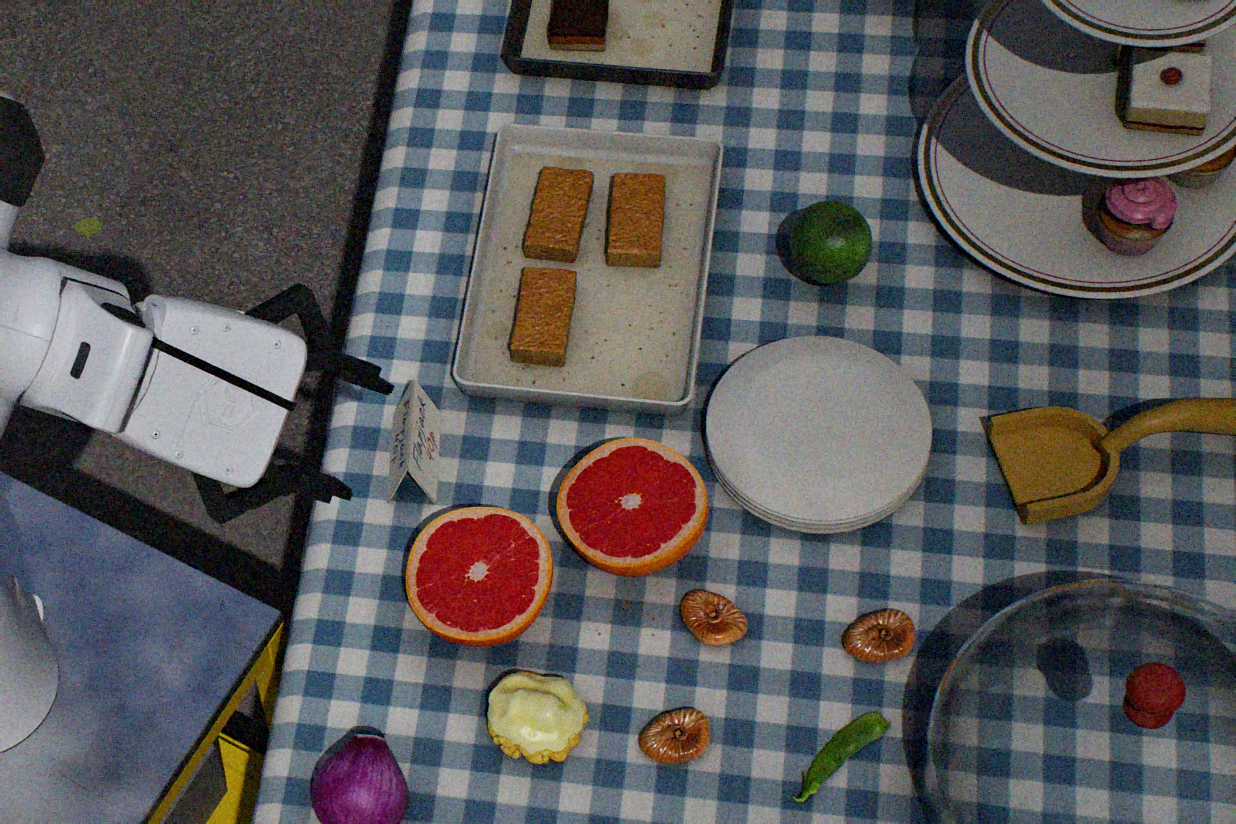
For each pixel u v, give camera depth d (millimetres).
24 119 1482
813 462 1853
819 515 1840
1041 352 1916
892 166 2034
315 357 1497
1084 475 1844
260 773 2389
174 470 2859
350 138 3093
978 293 1954
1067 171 1983
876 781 1743
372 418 1973
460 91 2146
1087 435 1858
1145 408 1875
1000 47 1908
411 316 2022
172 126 3147
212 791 2345
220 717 2083
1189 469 1841
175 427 1465
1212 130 1836
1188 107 1814
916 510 1856
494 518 1834
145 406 1456
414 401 1918
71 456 2891
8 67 3245
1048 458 1856
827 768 1748
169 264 3026
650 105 2107
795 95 2090
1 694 2028
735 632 1807
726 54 2125
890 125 2058
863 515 1838
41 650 2080
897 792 1736
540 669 1829
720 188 2048
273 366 1474
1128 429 1818
